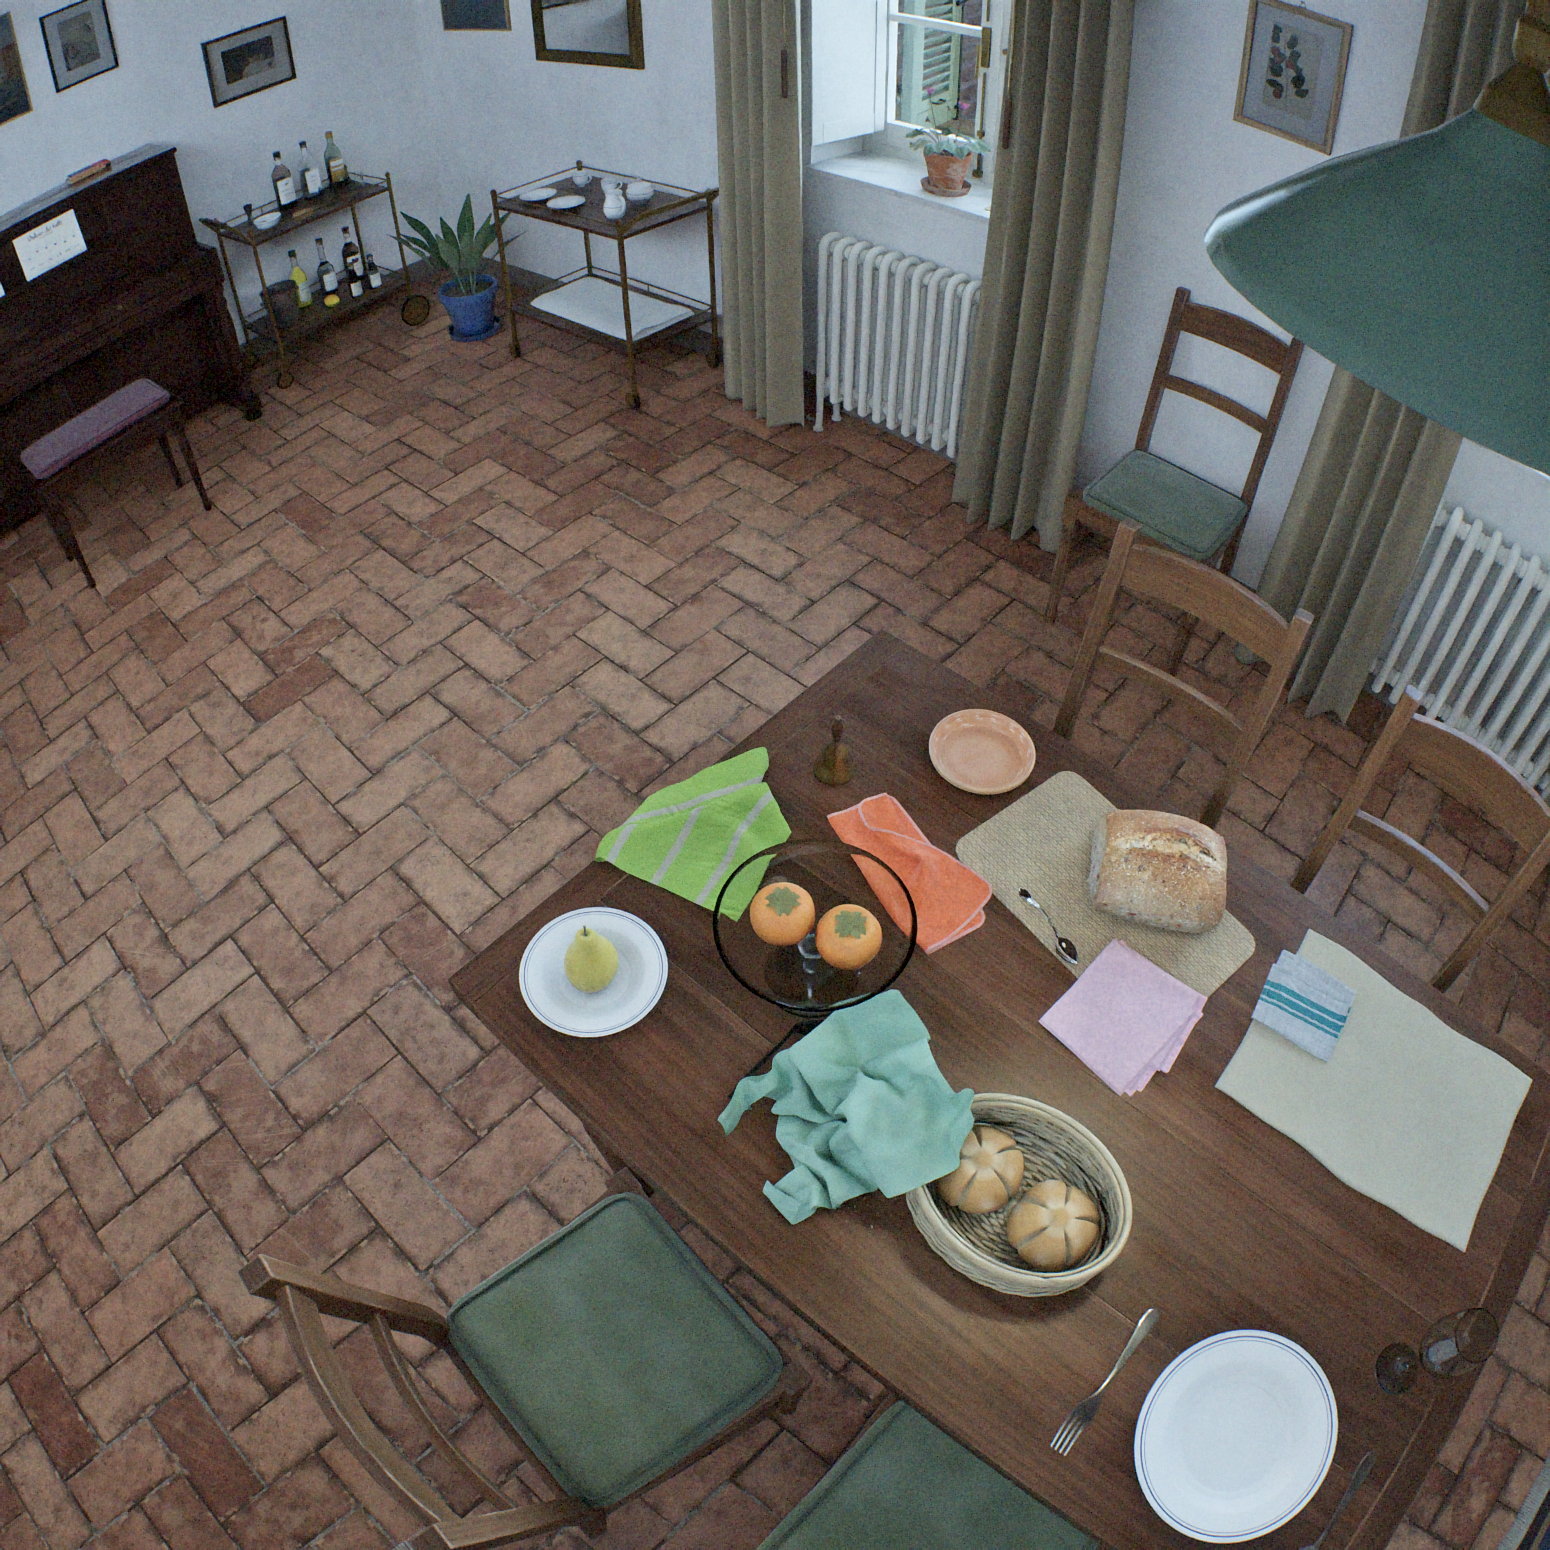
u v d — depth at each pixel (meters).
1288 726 2.614
